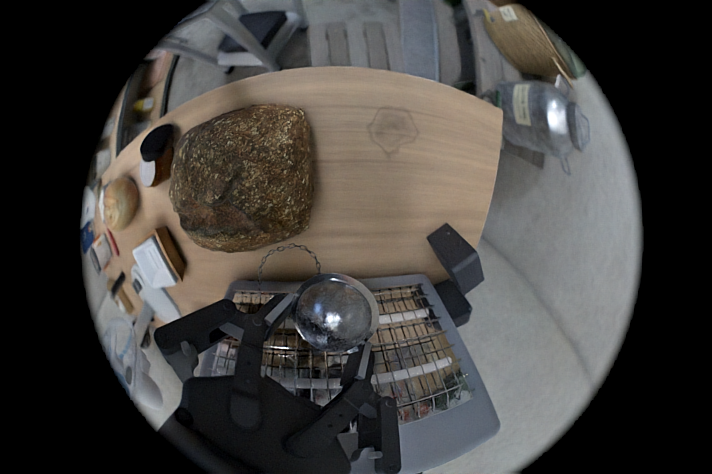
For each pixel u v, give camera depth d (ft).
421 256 0.917
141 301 0.797
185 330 0.170
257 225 0.476
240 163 0.359
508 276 2.334
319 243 0.798
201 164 0.322
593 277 0.843
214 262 0.758
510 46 0.628
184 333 0.165
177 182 0.329
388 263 0.905
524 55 0.586
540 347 1.157
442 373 0.454
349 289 0.371
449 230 0.779
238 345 0.484
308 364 0.482
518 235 2.417
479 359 1.289
